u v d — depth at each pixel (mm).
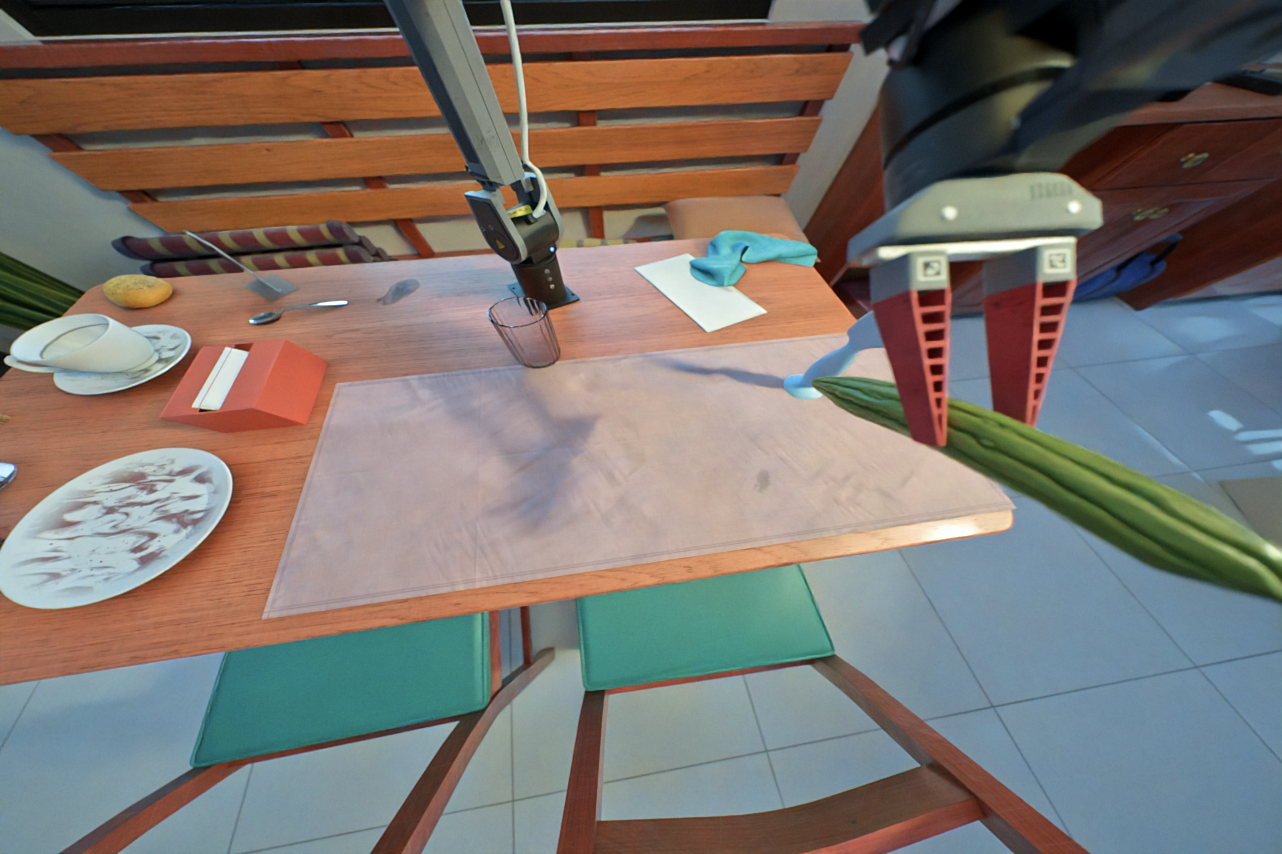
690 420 388
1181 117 699
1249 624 884
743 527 324
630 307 493
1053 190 134
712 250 549
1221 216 1290
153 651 271
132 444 370
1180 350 1404
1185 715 787
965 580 937
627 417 390
